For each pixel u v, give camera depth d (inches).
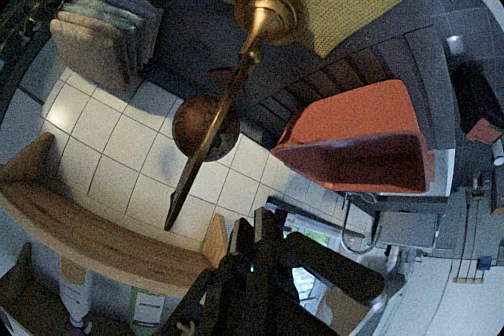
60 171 12.36
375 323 31.44
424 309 47.21
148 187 18.54
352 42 9.66
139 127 18.15
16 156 5.67
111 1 7.32
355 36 9.09
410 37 6.70
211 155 6.70
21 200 5.10
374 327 31.04
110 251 9.94
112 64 10.12
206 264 17.77
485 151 32.81
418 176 14.44
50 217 7.36
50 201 9.22
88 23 6.52
